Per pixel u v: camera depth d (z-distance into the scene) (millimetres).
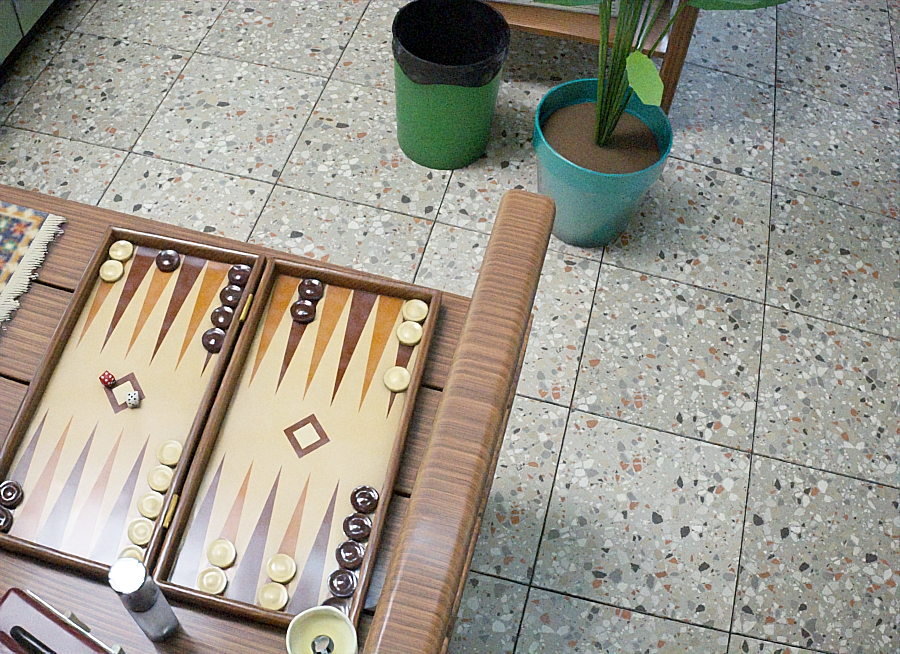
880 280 1707
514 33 2027
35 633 696
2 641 690
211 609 879
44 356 998
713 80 1986
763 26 2113
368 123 1845
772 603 1348
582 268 1676
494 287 790
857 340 1625
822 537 1411
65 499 928
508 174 1790
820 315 1652
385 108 1871
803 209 1793
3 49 1745
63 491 933
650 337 1603
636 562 1378
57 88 1867
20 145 1773
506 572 1361
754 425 1522
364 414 1006
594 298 1645
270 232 1681
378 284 1079
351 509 946
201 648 862
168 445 965
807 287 1685
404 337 1055
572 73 1964
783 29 2114
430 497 683
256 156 1781
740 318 1637
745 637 1318
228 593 888
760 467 1476
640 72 1297
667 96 1803
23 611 705
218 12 2020
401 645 621
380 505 929
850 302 1673
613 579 1362
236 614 872
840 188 1834
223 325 1049
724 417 1524
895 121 1968
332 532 931
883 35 2144
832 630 1326
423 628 629
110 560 897
